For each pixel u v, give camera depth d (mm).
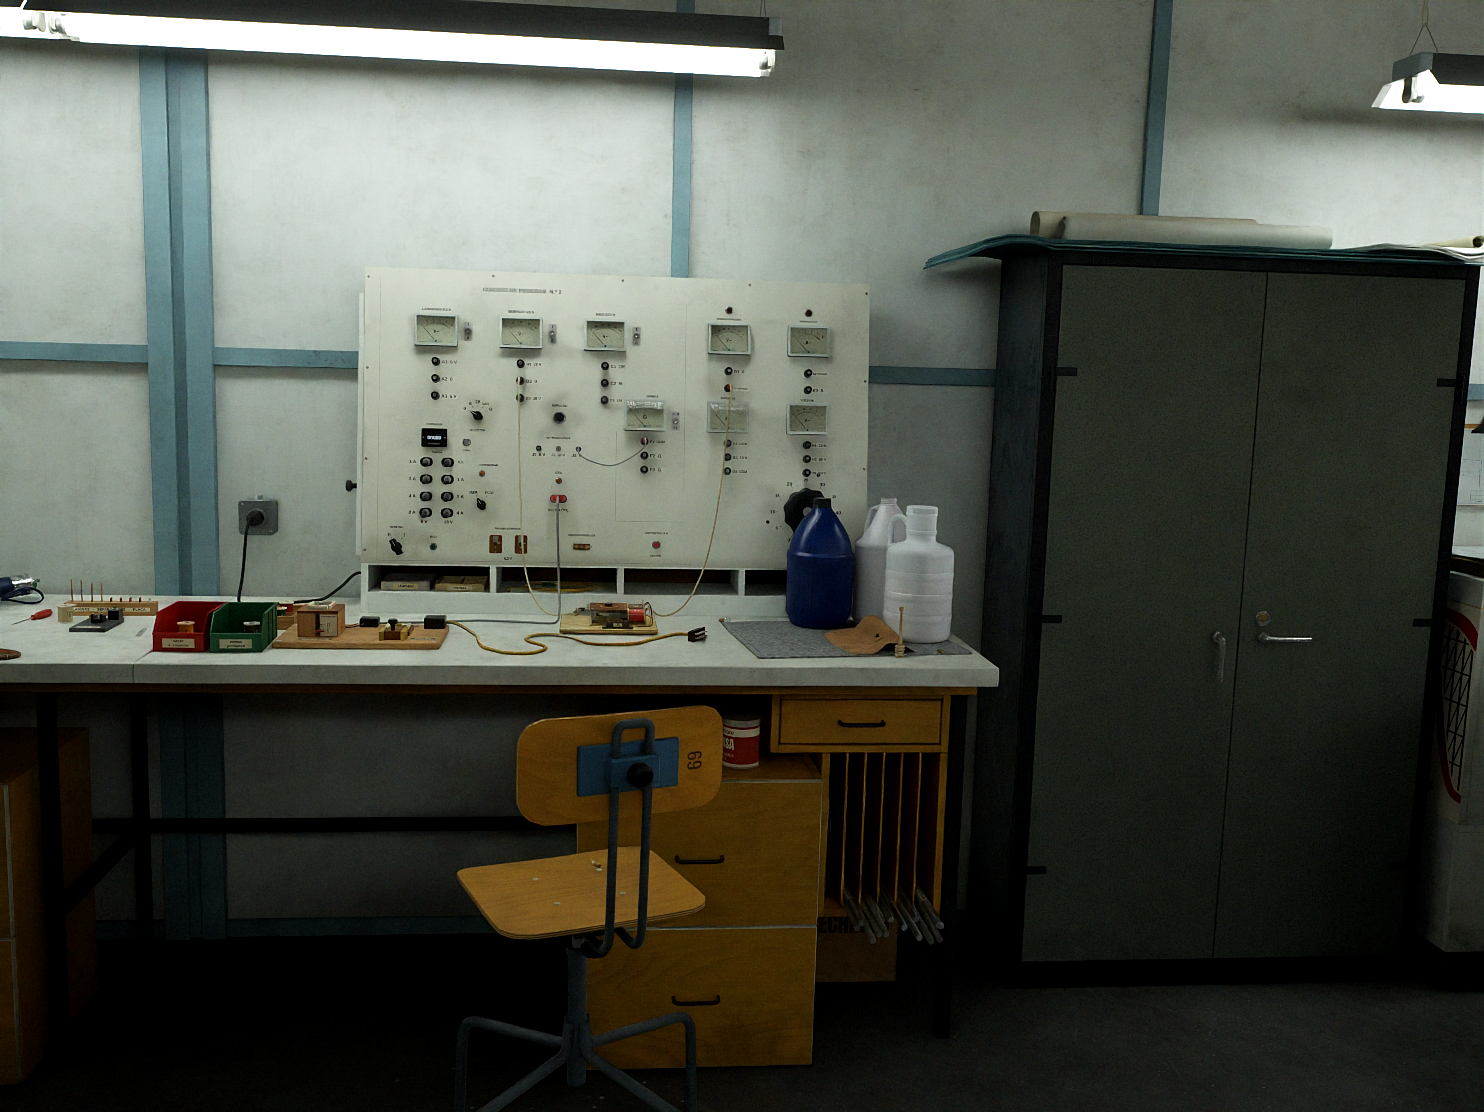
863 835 3036
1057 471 3189
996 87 3446
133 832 3330
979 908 3593
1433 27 3539
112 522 3375
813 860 2893
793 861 2889
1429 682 3361
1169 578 3254
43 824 2827
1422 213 3605
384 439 3225
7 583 3212
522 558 3259
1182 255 3148
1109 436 3190
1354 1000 3354
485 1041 3029
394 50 2916
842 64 3400
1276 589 3286
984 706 3574
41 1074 2838
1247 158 3537
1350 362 3225
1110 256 3131
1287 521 3265
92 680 2629
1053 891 3336
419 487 3234
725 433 3310
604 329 3276
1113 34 3457
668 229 3413
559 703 3553
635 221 3402
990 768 3513
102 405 3334
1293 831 3379
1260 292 3179
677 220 3392
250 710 3474
